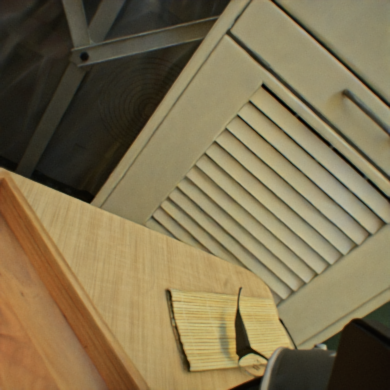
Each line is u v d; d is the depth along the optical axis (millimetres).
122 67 1608
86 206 515
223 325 510
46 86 2178
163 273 518
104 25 872
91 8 2129
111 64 1593
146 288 475
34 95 1630
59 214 470
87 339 343
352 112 563
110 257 474
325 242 670
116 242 501
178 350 436
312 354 247
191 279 550
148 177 726
